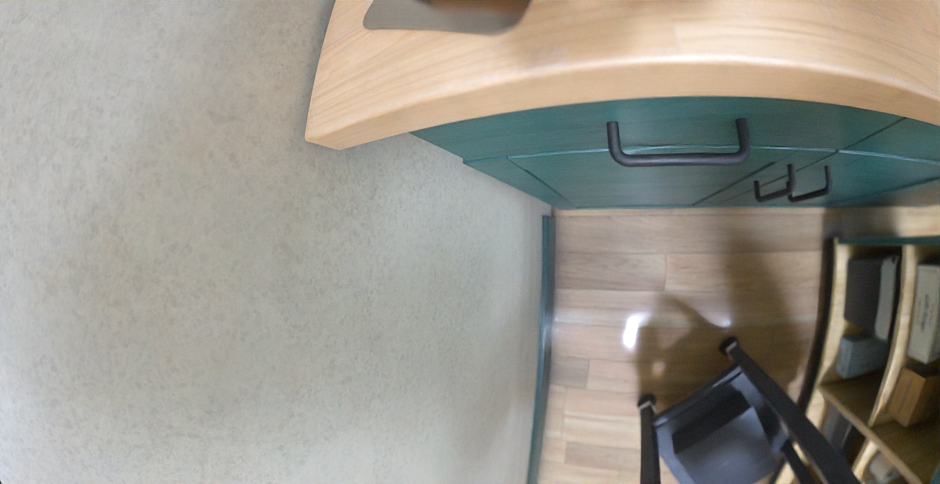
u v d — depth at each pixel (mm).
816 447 170
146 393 91
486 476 548
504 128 242
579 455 920
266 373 181
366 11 190
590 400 929
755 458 403
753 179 335
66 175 54
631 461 824
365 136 212
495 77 136
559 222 1025
